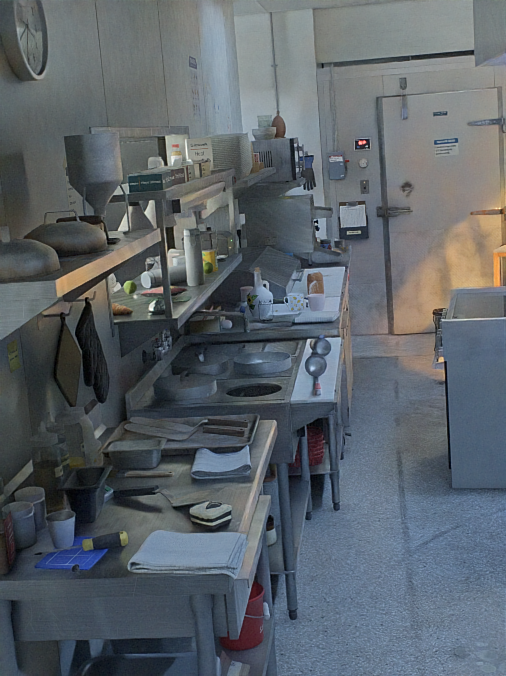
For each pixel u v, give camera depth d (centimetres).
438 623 389.0
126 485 286.5
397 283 905.6
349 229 905.4
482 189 882.4
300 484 491.9
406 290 906.0
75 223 267.4
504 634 377.2
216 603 235.2
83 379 325.3
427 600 408.2
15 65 289.4
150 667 298.5
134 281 490.4
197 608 229.6
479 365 511.8
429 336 902.1
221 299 585.0
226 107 723.8
